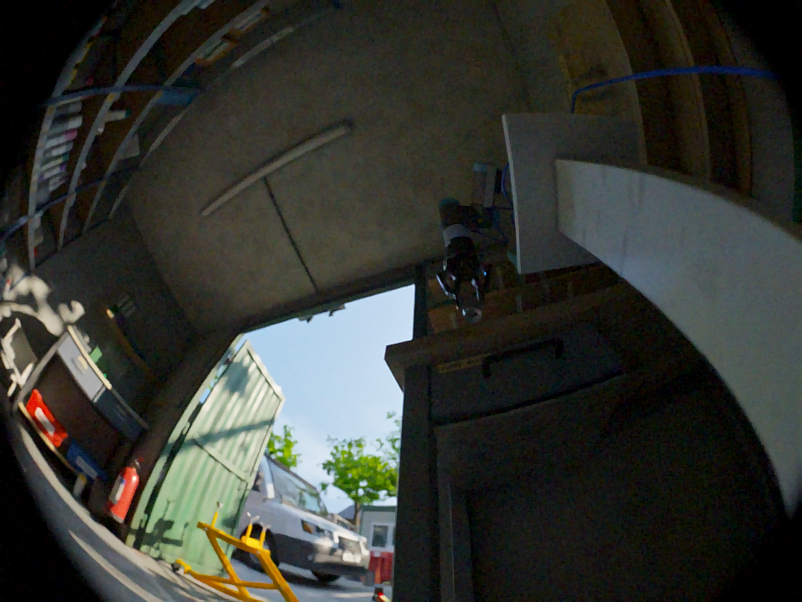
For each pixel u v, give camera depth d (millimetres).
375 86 1214
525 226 311
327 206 1659
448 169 1523
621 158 243
